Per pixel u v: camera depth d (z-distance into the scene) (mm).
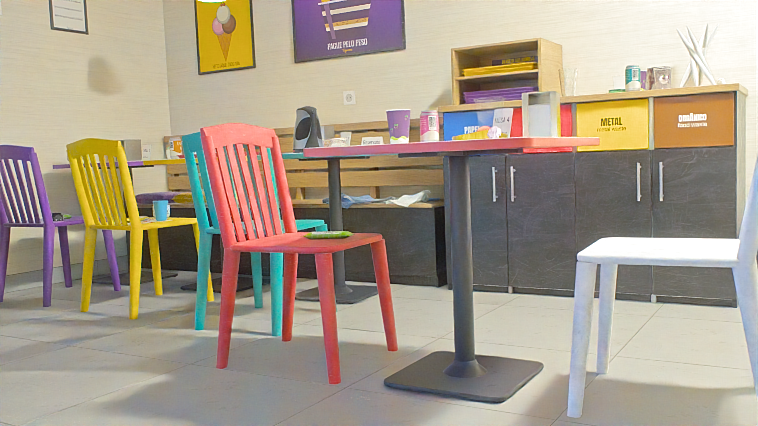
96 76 4826
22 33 4375
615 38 3714
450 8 4161
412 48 4307
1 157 3829
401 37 4333
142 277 4547
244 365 2553
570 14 3819
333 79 4611
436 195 4314
